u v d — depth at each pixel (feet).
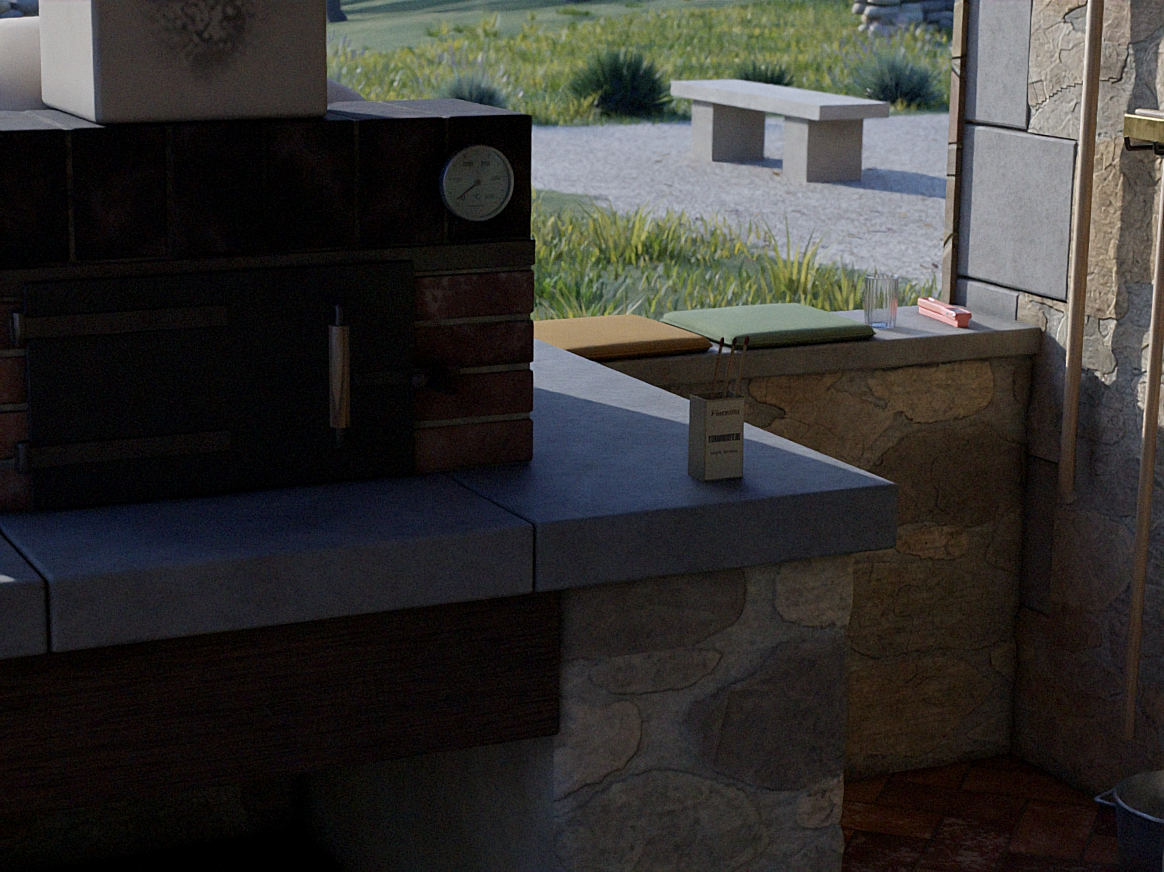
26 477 9.726
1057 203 15.468
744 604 10.453
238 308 9.921
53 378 9.642
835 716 10.762
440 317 10.375
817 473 10.595
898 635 15.821
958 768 16.154
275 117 9.942
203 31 9.730
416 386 10.193
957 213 16.464
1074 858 14.678
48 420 9.667
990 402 15.787
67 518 9.687
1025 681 16.229
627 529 9.884
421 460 10.472
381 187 10.138
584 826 10.307
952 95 16.338
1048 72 15.413
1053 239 15.538
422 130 10.167
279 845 13.036
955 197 16.430
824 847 10.894
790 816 10.793
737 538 10.126
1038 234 15.678
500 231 10.424
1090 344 15.284
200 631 9.157
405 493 10.155
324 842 13.072
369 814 12.381
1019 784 15.878
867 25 94.504
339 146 10.022
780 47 86.323
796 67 77.375
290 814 13.298
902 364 15.329
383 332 10.225
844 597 10.656
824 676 10.695
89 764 9.260
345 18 150.820
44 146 9.488
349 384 10.010
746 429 11.444
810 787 10.795
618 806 10.360
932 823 15.199
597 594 10.097
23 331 9.524
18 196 9.483
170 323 9.790
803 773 10.752
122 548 9.260
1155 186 14.600
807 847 10.863
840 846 10.920
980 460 15.818
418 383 10.191
